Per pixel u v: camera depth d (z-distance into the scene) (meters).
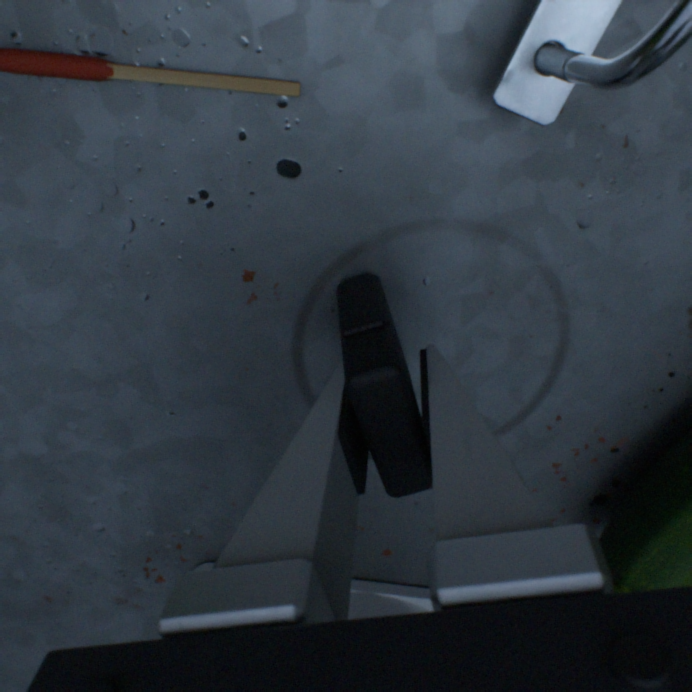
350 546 0.132
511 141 0.160
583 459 0.215
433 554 0.097
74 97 0.149
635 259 0.179
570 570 0.087
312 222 0.168
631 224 0.173
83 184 0.160
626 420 0.208
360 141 0.158
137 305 0.178
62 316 0.178
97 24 0.142
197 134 0.155
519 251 0.175
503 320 0.186
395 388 0.134
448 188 0.165
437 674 0.074
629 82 0.105
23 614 0.239
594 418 0.207
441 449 0.123
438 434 0.128
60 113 0.151
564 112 0.157
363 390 0.134
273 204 0.165
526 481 0.219
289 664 0.080
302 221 0.168
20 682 0.260
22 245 0.167
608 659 0.070
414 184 0.164
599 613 0.075
